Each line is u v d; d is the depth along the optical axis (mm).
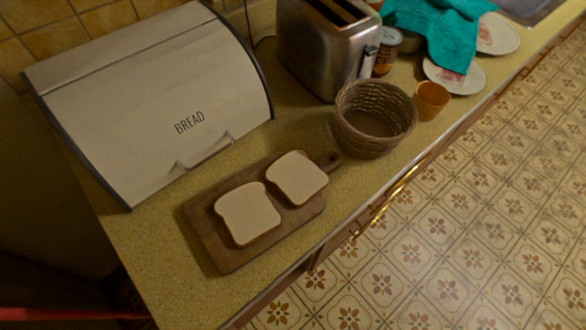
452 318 1347
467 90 802
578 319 1373
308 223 591
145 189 573
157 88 542
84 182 607
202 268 534
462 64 859
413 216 1603
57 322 849
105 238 1114
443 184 1720
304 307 1336
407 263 1468
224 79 599
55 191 823
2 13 502
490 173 1780
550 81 2267
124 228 563
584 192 1750
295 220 574
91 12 592
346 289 1387
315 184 603
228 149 671
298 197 585
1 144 644
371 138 589
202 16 623
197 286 518
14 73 573
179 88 558
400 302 1371
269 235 555
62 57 535
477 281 1441
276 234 557
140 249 545
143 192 574
